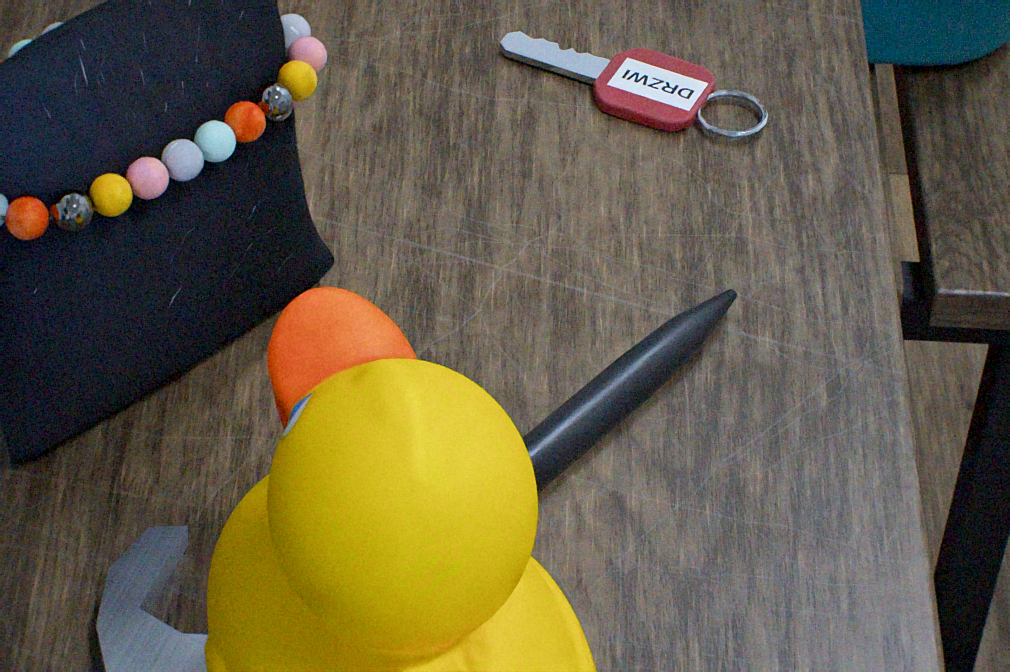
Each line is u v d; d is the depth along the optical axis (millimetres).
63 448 501
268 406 512
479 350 527
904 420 517
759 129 582
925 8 1073
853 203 567
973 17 1079
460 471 379
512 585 394
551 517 493
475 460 381
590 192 566
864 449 510
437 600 383
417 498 377
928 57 1090
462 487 379
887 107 1938
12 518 486
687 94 588
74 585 475
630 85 590
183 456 501
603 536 489
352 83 592
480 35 608
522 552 391
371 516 377
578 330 533
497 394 517
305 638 409
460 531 379
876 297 544
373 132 579
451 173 569
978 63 1112
